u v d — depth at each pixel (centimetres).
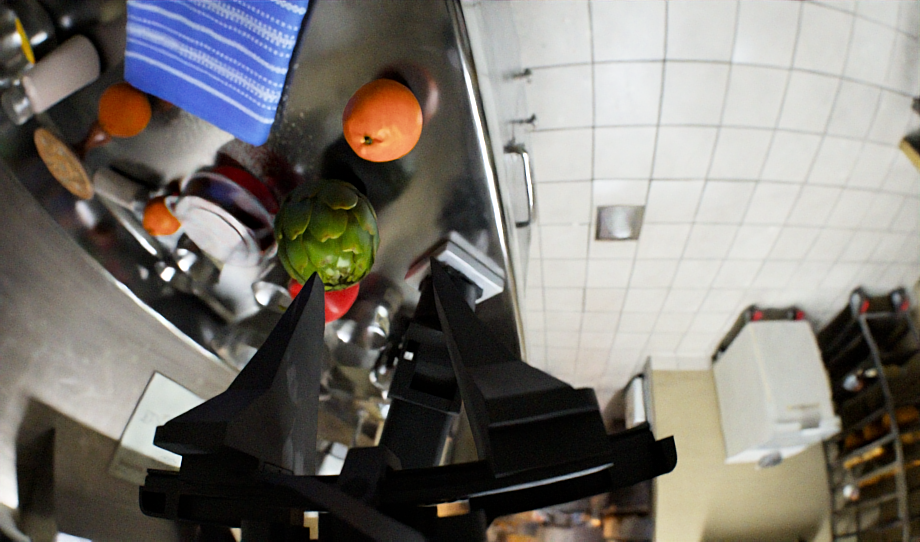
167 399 53.3
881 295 106.6
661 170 106.8
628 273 151.4
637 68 83.1
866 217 84.1
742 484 136.2
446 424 26.2
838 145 72.1
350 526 6.0
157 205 36.0
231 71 22.0
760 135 83.7
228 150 30.4
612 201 123.2
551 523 464.2
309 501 7.4
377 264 40.4
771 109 75.8
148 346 51.0
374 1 17.9
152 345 51.8
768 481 130.5
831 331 140.4
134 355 48.1
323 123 26.2
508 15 60.3
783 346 125.0
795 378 113.9
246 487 8.1
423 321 33.7
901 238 80.0
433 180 28.9
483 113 23.4
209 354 62.0
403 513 7.8
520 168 65.6
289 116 26.2
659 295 157.8
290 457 10.2
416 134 22.3
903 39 32.8
